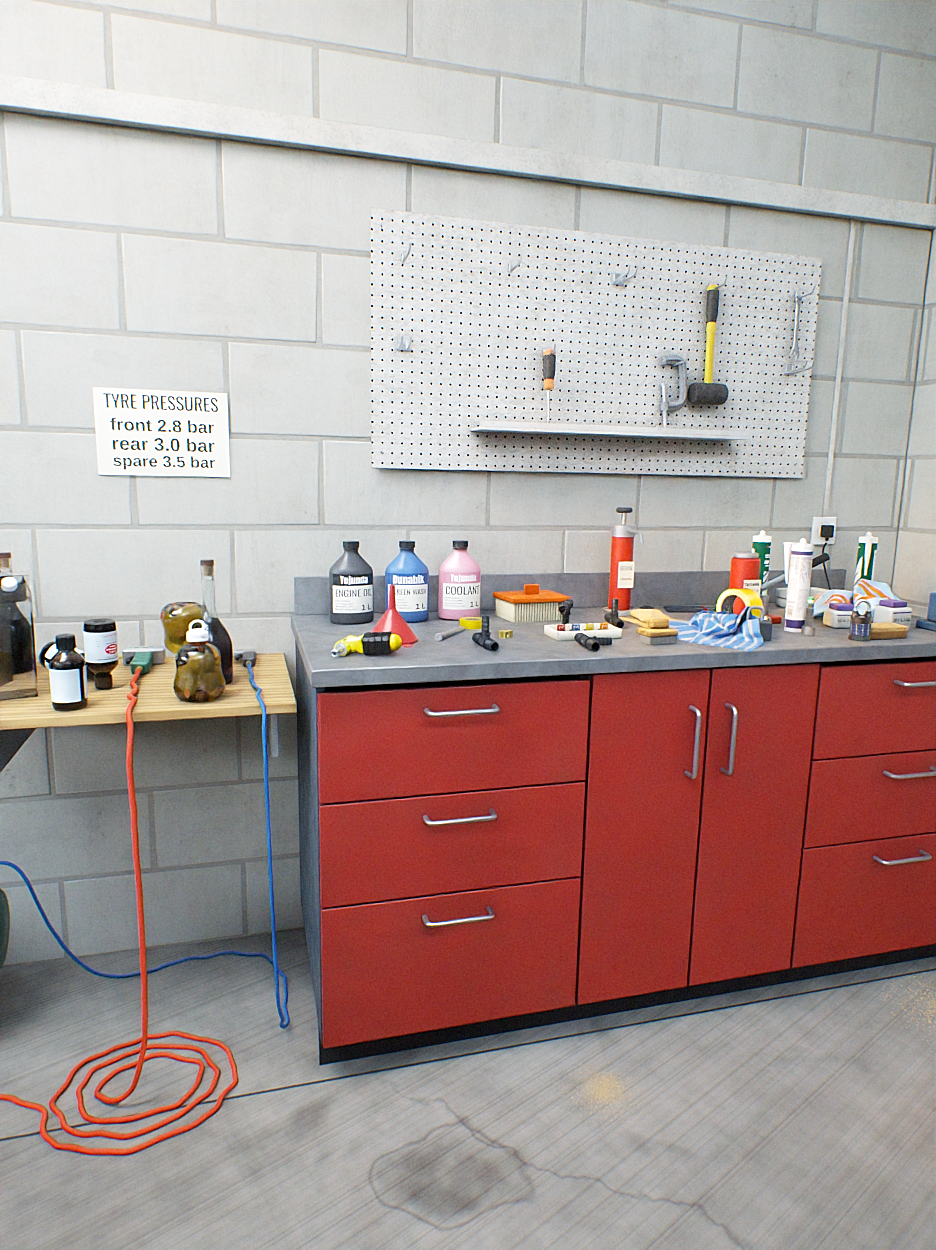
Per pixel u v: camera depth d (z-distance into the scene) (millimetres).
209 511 1998
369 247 1990
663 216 2182
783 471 2397
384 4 1903
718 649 1757
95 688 1718
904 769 1952
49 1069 1714
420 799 1618
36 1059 1742
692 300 2221
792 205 2245
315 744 1580
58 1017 1878
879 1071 1756
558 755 1686
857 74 2263
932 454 2444
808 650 1794
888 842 1980
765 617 2069
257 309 1946
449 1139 1552
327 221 1953
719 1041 1841
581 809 1725
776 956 1947
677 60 2116
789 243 2298
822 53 2223
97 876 2085
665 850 1803
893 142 2330
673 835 1802
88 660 1676
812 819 1902
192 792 2112
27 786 1997
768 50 2179
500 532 2216
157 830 2104
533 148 2056
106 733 2026
